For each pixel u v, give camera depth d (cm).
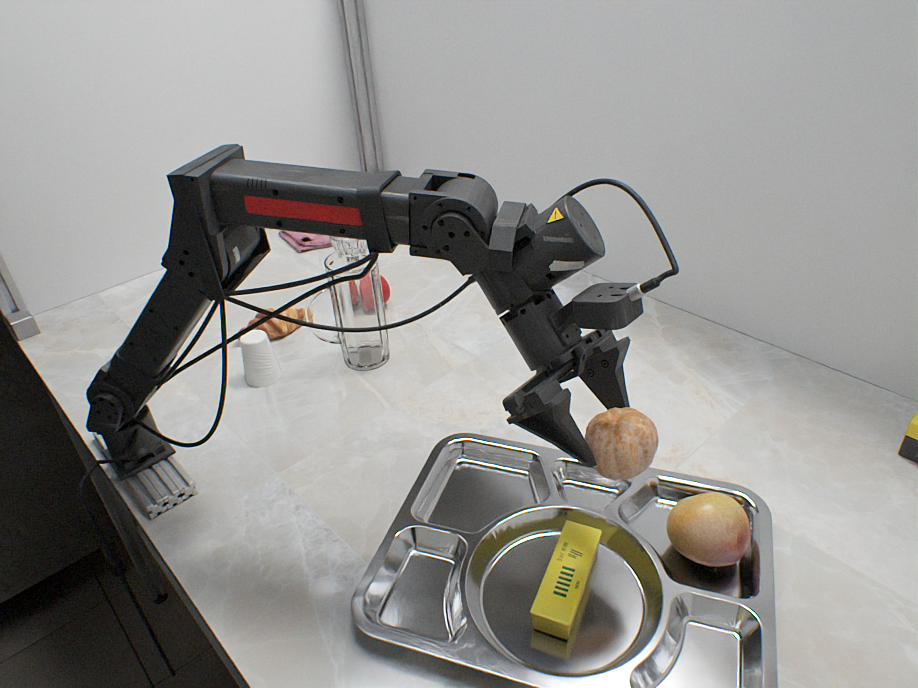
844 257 89.0
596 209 117.1
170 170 130.4
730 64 89.6
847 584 67.3
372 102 151.5
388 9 135.9
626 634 64.1
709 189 99.5
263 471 85.6
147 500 79.7
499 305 60.4
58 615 161.2
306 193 58.5
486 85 124.4
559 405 55.8
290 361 106.0
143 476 83.1
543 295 59.7
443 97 134.5
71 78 113.6
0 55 105.9
